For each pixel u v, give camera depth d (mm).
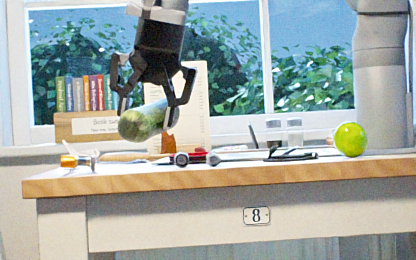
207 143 1752
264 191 1159
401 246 2210
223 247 2063
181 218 1150
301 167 1139
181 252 2061
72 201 1131
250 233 1157
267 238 1159
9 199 2149
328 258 2078
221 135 2137
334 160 1161
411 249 1230
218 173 1130
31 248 2151
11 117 2260
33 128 2263
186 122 1751
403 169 1150
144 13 1100
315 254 2077
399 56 1294
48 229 1128
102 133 2120
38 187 1111
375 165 1147
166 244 1148
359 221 1169
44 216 1128
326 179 1142
